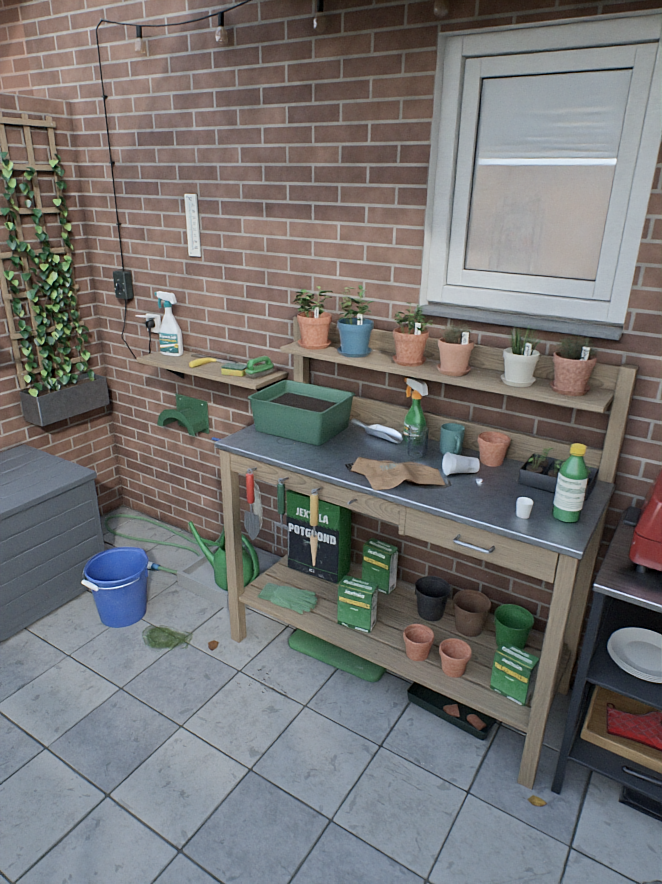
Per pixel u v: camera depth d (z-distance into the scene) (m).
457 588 2.374
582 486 1.607
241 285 2.473
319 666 2.322
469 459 1.898
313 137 2.095
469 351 1.902
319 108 2.050
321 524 2.361
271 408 2.124
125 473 3.324
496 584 2.272
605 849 1.700
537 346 1.912
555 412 1.947
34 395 2.738
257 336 2.513
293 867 1.643
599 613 1.588
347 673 2.292
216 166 2.352
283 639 2.455
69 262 2.768
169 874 1.623
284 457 2.008
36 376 2.814
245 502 2.876
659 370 1.747
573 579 1.565
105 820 1.756
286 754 1.965
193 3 2.181
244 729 2.052
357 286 2.188
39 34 2.632
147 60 2.368
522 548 1.617
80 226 2.835
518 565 1.640
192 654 2.370
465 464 1.886
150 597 2.687
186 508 3.133
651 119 1.612
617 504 1.934
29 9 2.617
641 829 1.754
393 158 1.968
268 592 2.334
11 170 2.468
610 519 1.962
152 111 2.435
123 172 2.624
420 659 2.046
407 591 2.397
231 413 2.737
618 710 1.905
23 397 2.751
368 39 1.891
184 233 2.548
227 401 2.726
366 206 2.071
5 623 2.381
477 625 2.136
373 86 1.929
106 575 2.596
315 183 2.147
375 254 2.110
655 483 1.631
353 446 2.099
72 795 1.825
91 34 2.477
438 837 1.725
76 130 2.696
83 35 2.501
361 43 1.907
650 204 1.631
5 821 1.748
